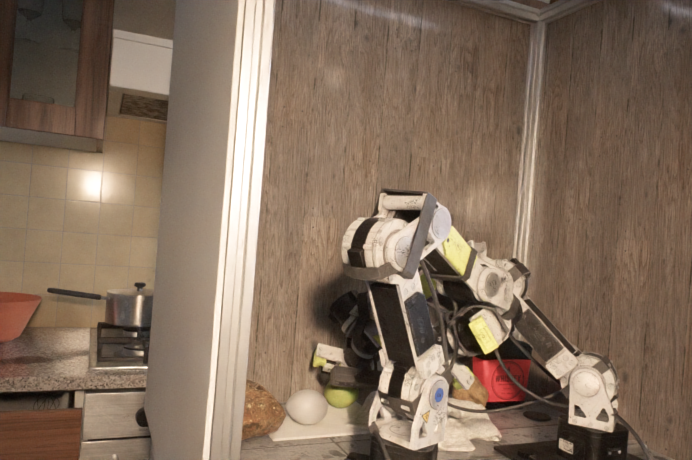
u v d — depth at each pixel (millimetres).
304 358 1215
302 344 1212
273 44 1168
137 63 1430
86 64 1493
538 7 2093
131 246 1861
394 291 682
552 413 1272
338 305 1073
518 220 1421
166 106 1616
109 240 1834
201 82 720
